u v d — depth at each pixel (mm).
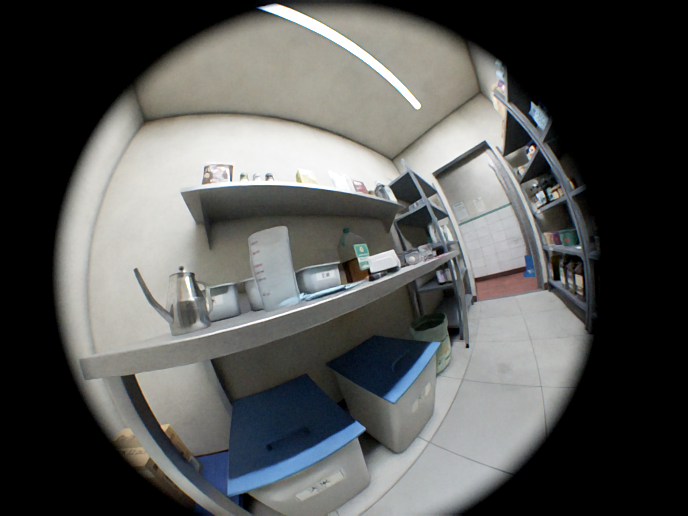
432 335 762
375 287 296
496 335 698
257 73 464
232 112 751
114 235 280
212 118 653
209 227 600
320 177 1067
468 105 657
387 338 763
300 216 894
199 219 556
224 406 447
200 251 569
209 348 138
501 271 1682
